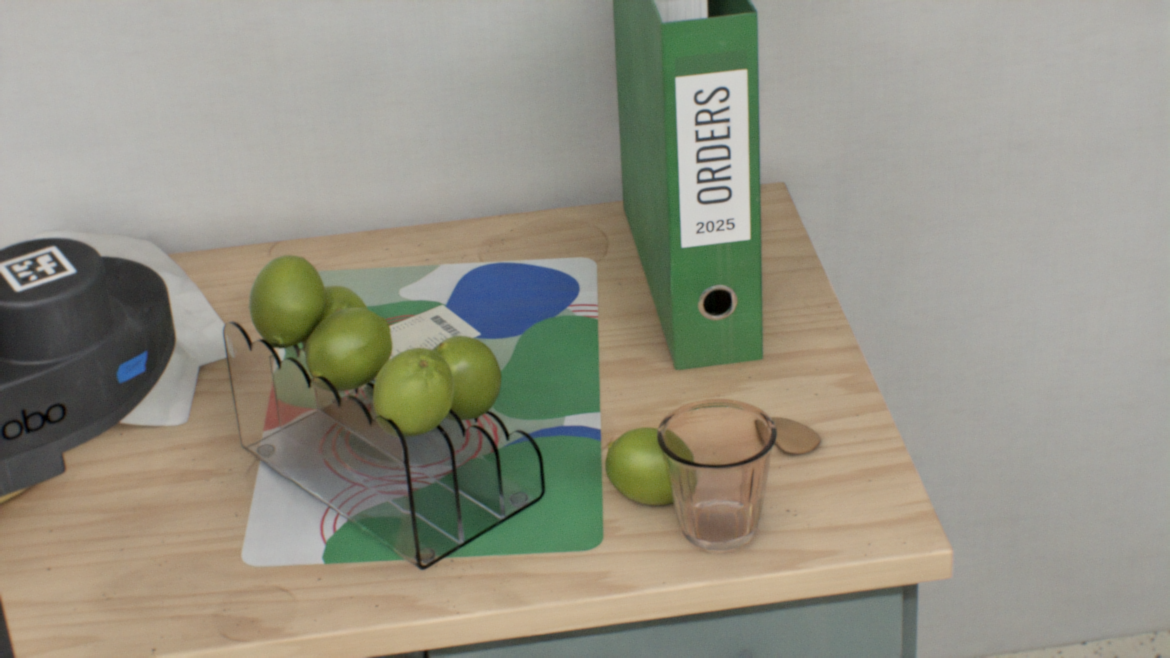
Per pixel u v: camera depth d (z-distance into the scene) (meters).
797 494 1.750
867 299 2.281
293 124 2.093
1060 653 2.559
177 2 2.015
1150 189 2.261
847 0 2.107
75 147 2.074
